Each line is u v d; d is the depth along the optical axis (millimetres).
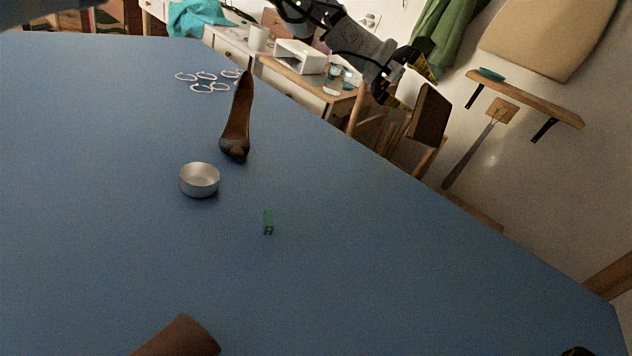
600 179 1096
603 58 987
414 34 1190
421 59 616
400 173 898
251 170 680
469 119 1288
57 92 682
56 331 335
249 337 395
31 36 850
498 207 1339
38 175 490
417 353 453
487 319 550
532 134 1172
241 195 605
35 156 519
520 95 1018
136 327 363
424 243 669
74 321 348
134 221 479
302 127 935
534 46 1028
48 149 541
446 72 1279
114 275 403
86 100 693
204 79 975
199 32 1412
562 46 993
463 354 476
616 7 932
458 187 1415
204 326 388
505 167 1268
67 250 410
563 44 990
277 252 520
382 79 614
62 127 597
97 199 490
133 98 762
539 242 1289
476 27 1163
